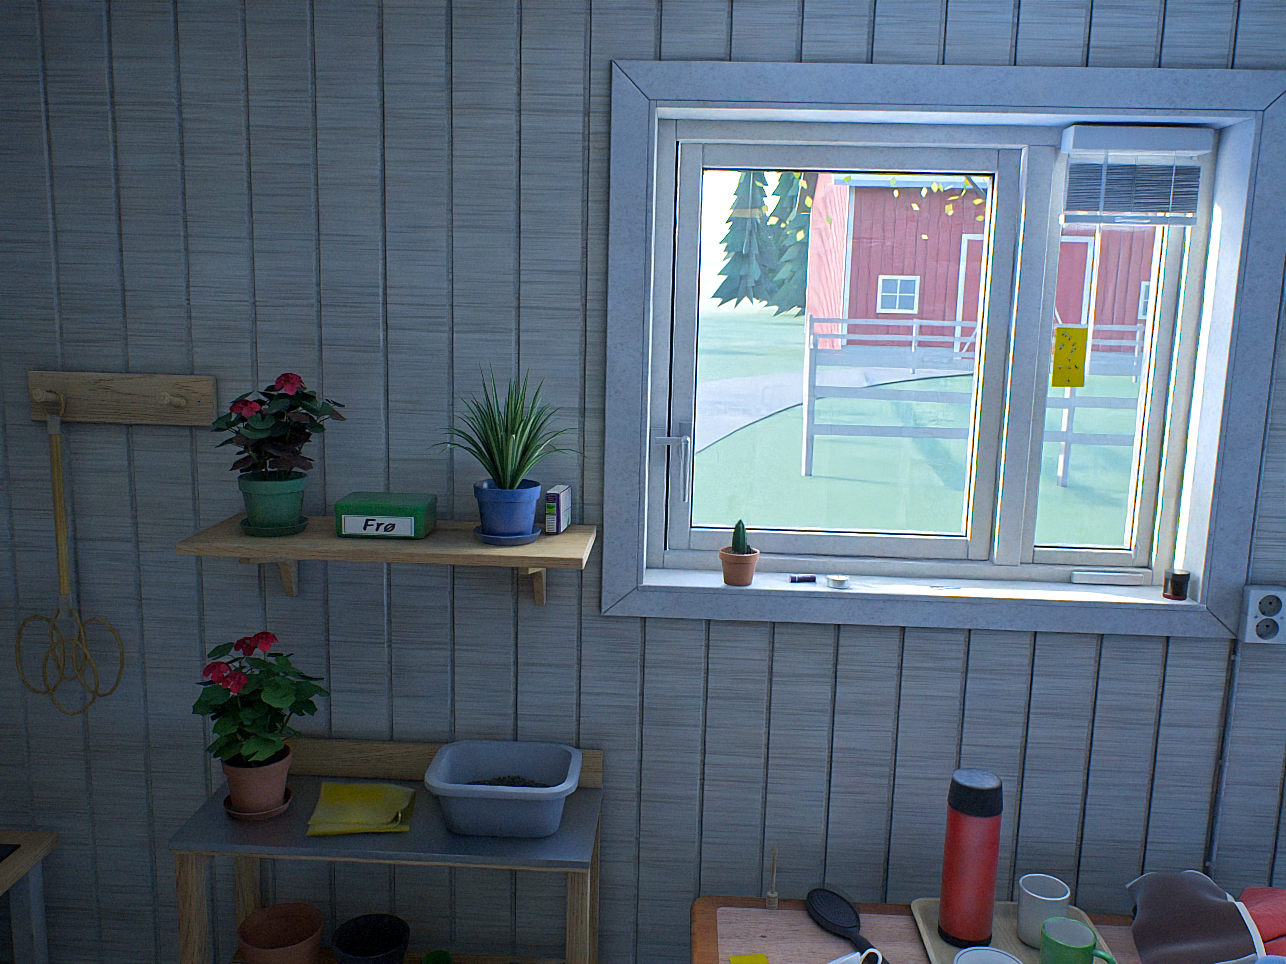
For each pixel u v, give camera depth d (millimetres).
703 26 1794
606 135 1831
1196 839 1991
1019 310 1949
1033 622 1922
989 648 1949
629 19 1798
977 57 1783
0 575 2013
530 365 1902
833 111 1800
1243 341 1824
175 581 1999
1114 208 1872
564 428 1918
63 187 1887
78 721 2055
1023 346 1960
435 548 1735
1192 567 1932
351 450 1942
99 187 1885
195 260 1898
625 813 2034
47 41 1847
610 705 2000
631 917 2070
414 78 1830
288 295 1901
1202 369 1918
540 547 1759
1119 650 1938
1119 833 1996
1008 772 1986
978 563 2042
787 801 2015
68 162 1880
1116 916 1880
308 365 1920
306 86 1840
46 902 2122
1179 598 1920
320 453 1949
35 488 1981
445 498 1949
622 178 1827
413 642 1997
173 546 1988
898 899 2038
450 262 1882
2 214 1900
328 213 1874
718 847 2037
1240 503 1870
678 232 1976
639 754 2018
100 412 1933
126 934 2126
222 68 1841
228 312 1911
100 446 1962
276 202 1875
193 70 1844
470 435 1928
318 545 1735
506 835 1816
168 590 2002
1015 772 1985
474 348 1901
